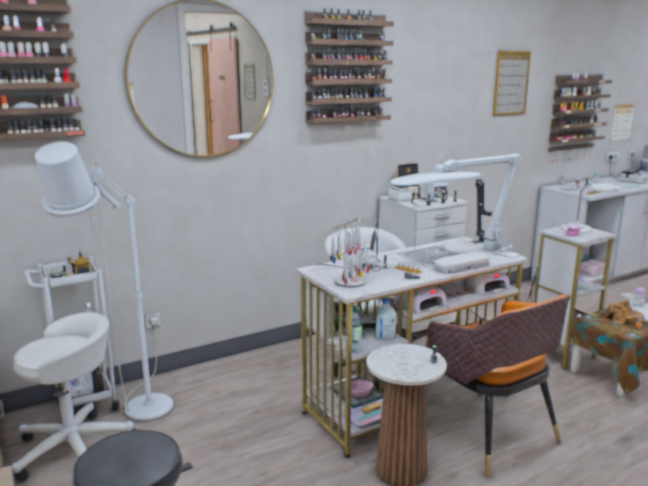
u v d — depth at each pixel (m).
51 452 2.815
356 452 2.820
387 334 2.796
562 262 3.493
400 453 2.542
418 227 3.722
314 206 3.799
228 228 3.530
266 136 3.508
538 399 3.269
